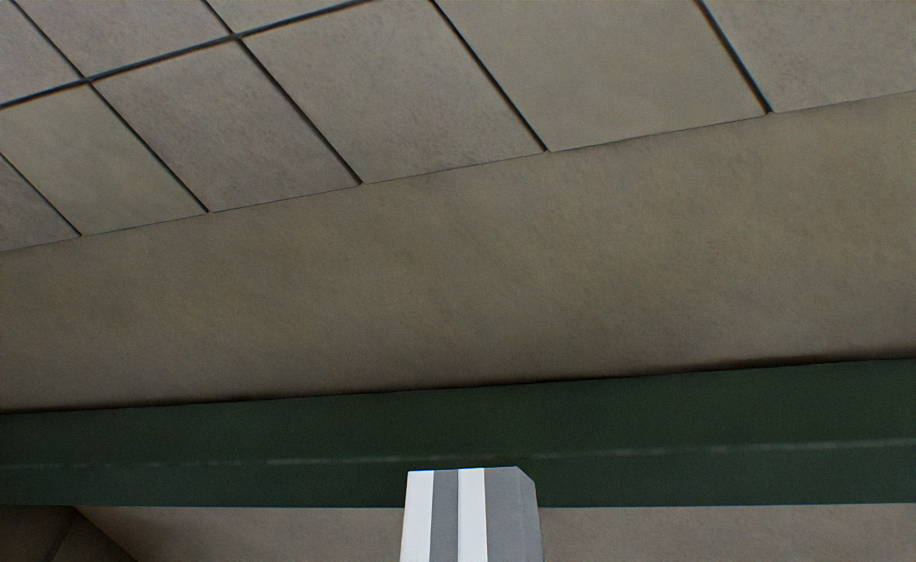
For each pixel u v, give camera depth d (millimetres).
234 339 884
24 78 745
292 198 741
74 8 688
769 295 676
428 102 650
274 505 911
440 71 632
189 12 661
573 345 762
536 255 717
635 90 598
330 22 633
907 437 633
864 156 589
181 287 860
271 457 870
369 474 833
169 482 943
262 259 807
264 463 872
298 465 857
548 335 763
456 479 195
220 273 833
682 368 743
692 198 646
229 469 895
